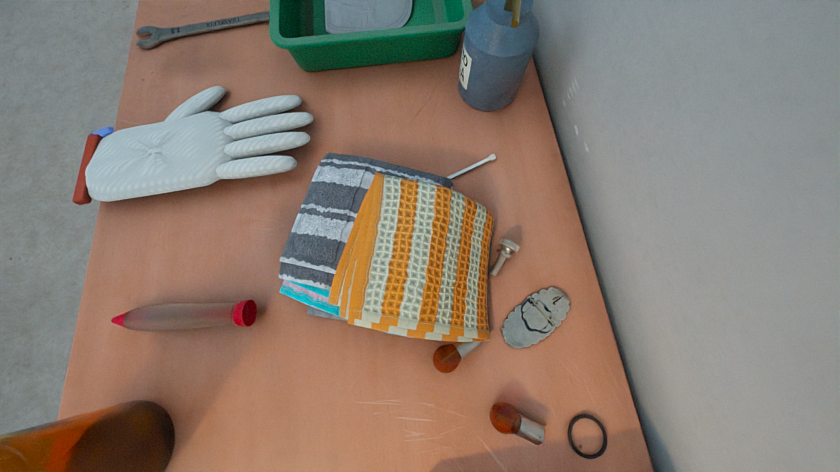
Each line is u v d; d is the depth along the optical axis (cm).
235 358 26.8
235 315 25.5
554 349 27.0
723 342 18.7
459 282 25.2
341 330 27.5
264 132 31.7
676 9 19.1
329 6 36.3
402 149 32.9
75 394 26.0
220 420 25.4
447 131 33.6
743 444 18.3
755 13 15.0
